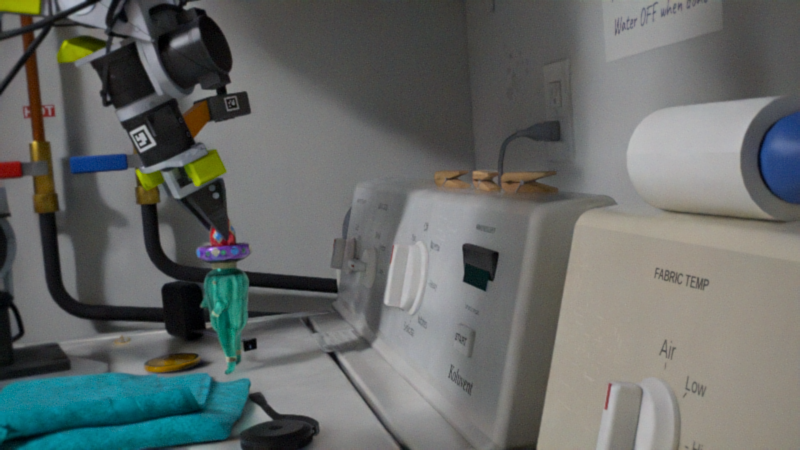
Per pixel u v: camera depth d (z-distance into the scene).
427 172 1.429
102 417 0.728
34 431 0.716
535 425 0.655
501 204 0.719
